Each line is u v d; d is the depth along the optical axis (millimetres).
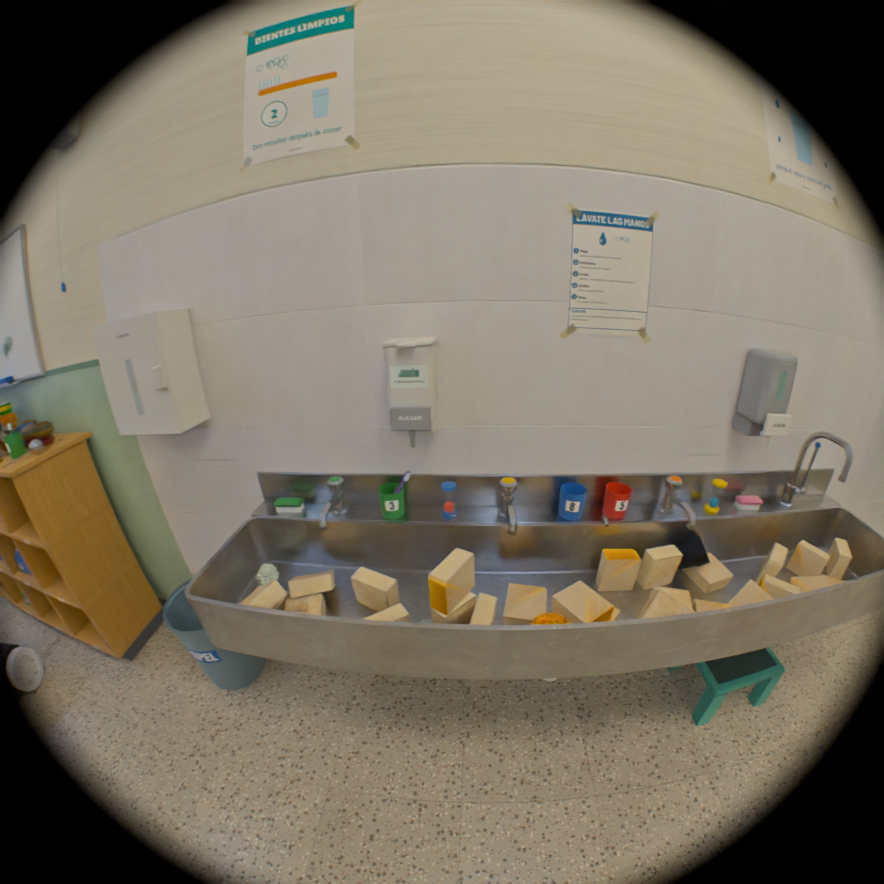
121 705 903
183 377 831
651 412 856
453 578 684
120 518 1180
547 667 638
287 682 1127
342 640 644
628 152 612
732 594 778
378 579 820
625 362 812
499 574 954
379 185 693
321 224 734
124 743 771
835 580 669
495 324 804
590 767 812
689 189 625
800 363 749
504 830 672
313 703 1057
